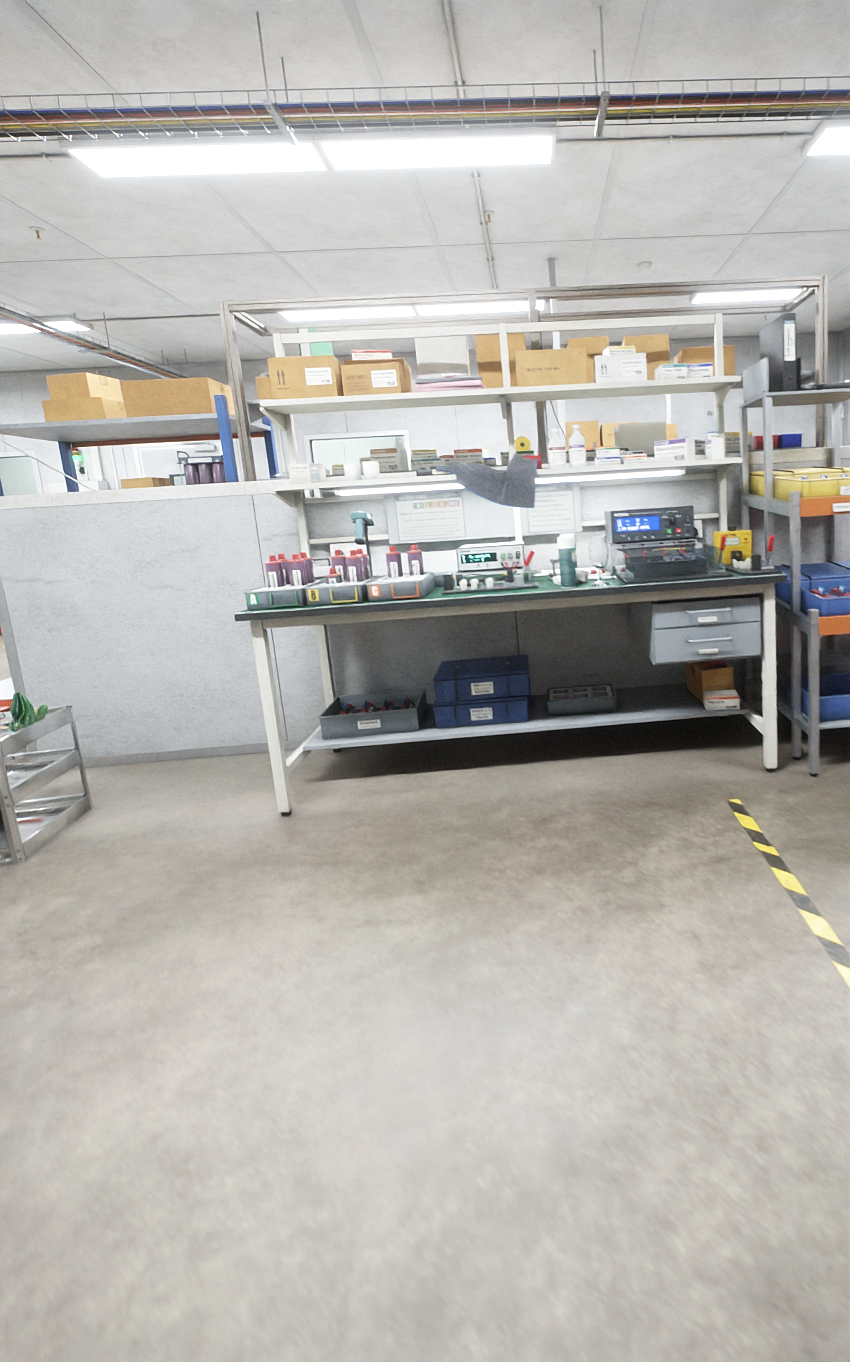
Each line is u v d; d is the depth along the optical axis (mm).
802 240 4871
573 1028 1349
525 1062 1274
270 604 2269
